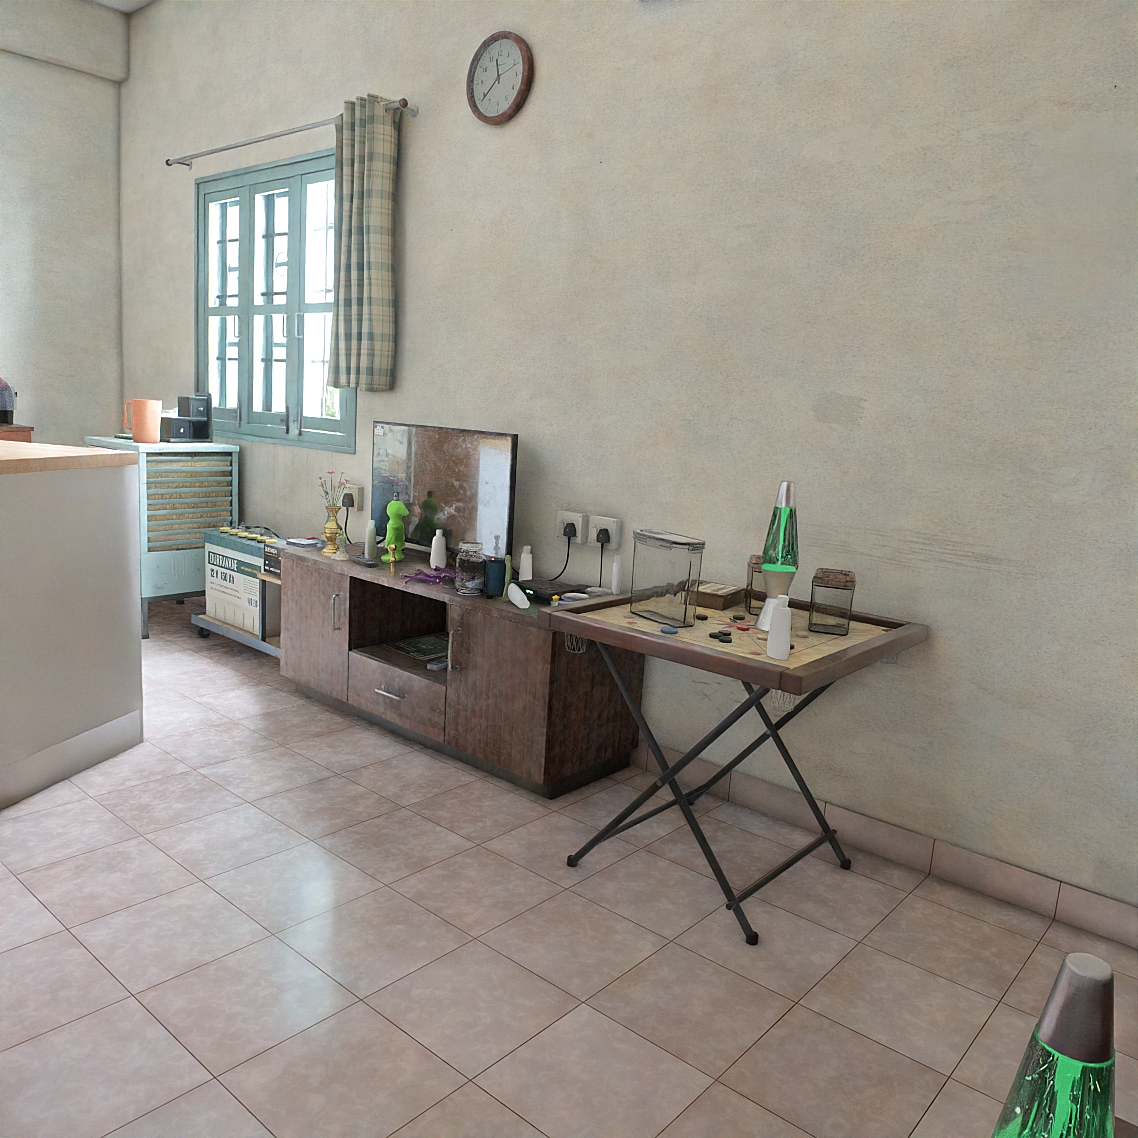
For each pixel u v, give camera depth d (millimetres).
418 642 3347
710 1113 1544
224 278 4569
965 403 2259
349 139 3493
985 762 2306
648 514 2910
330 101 3754
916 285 2309
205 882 2164
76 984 1766
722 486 2728
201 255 4520
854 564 2484
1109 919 2139
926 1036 1769
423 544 3358
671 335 2794
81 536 2628
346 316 3609
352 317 3561
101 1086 1513
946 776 2373
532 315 3148
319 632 3326
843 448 2474
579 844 2472
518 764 2724
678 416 2805
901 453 2374
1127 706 2087
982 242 2198
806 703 2478
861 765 2523
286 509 4223
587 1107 1542
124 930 1952
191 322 4630
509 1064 1633
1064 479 2131
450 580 3075
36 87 4621
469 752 2860
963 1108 1582
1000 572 2242
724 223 2642
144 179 4822
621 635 2088
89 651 2703
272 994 1780
